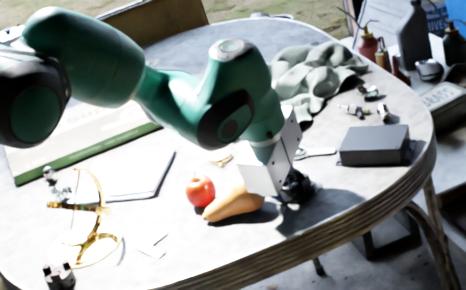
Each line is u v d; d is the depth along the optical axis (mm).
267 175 1380
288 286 2523
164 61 2312
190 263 1400
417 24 2527
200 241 1453
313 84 1818
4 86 913
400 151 1497
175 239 1479
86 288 1409
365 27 2643
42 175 1848
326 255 2615
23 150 1932
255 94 1293
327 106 1801
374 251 2531
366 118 1705
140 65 1101
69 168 1851
